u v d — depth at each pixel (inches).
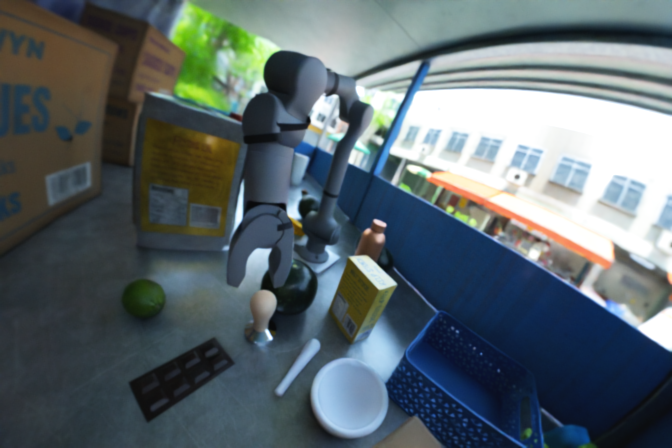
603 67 17.06
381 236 19.65
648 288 219.65
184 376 5.46
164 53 13.95
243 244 7.61
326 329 13.89
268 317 9.81
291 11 27.42
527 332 15.70
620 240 192.04
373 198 37.11
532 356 14.79
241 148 12.84
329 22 29.68
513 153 324.93
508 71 29.90
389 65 40.75
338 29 31.63
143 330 5.60
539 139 292.41
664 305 191.99
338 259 24.25
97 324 3.77
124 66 9.19
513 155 325.59
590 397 10.18
